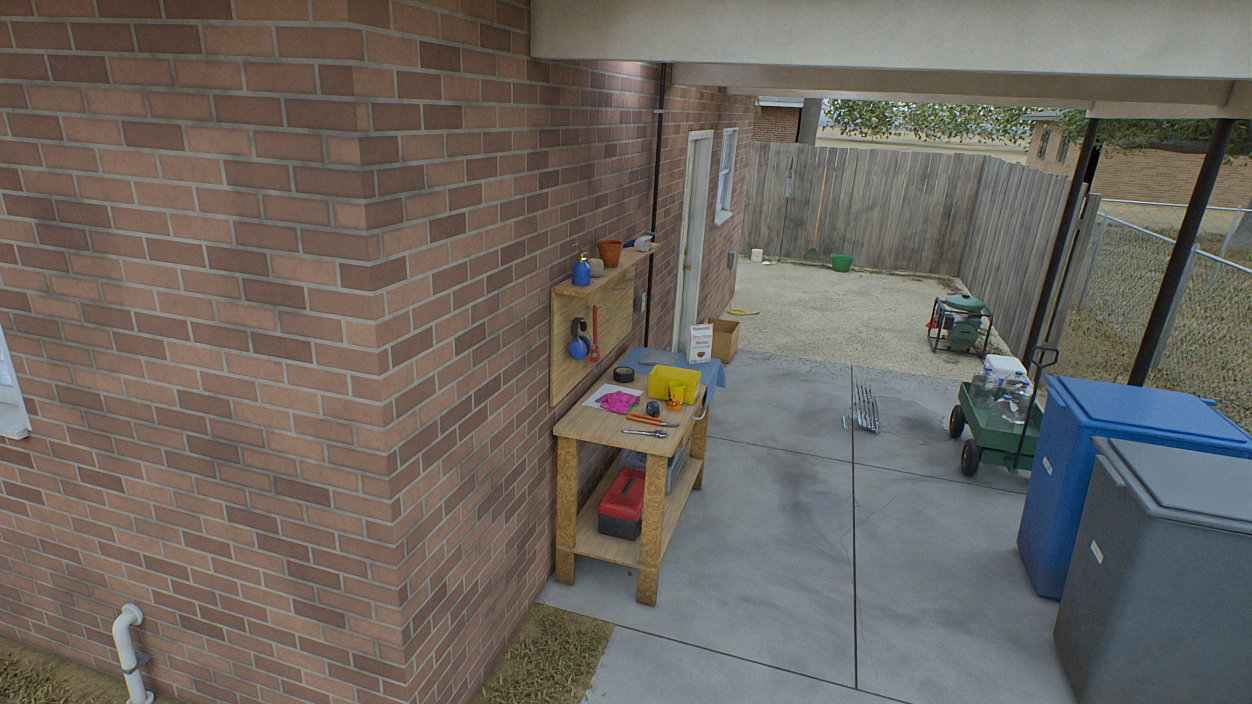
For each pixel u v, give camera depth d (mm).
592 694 2708
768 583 3398
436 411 2071
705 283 6493
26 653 2770
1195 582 2363
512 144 2282
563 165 2729
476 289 2196
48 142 1855
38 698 2557
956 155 9736
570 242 2932
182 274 1863
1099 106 5070
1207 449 2875
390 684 2172
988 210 8928
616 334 3753
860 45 1996
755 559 3575
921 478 4468
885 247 10435
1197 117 3623
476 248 2155
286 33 1524
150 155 1760
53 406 2234
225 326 1878
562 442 3046
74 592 2572
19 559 2615
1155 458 2636
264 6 1519
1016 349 6744
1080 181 5387
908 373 6311
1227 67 1759
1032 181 7111
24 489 2446
